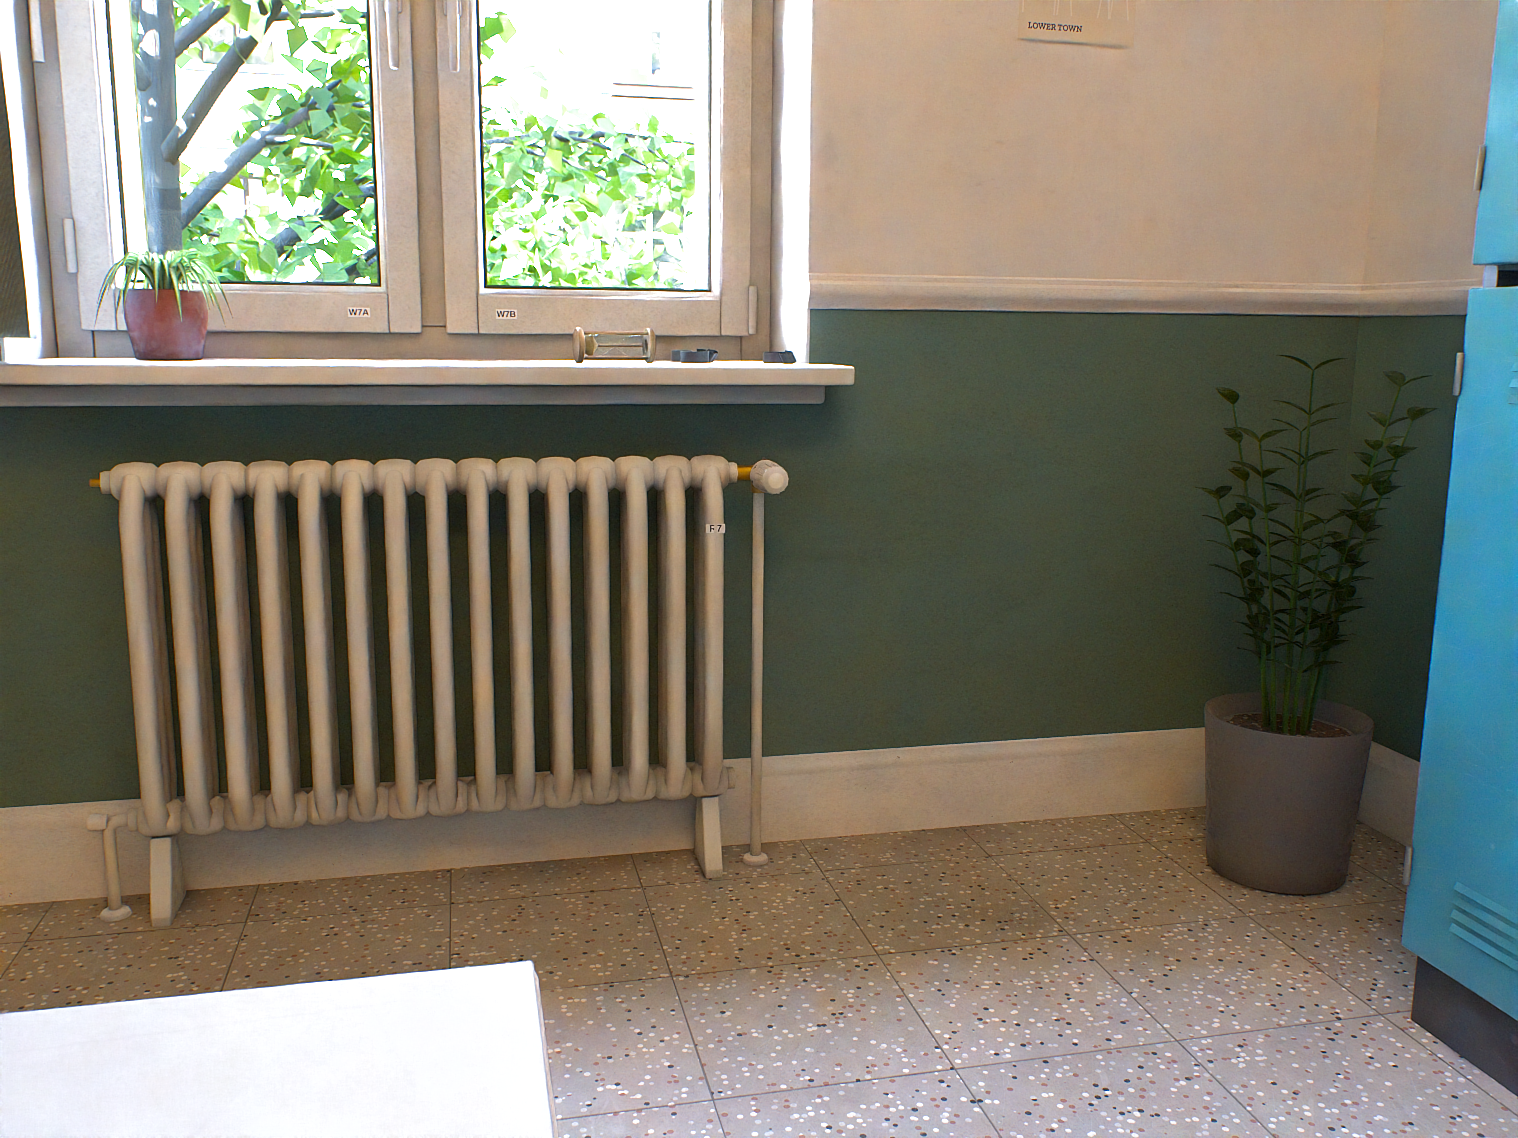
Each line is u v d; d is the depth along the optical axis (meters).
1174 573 2.372
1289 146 2.276
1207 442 2.341
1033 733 2.363
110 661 1.977
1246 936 1.928
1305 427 2.191
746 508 2.165
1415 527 2.245
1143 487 2.327
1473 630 1.528
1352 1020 1.693
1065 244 2.213
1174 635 2.395
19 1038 0.259
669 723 2.055
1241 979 1.799
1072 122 2.178
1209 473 2.353
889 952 1.867
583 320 2.263
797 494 2.181
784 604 2.210
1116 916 1.990
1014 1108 1.494
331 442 1.995
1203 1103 1.507
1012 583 2.301
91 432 1.915
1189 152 2.235
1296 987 1.778
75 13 2.005
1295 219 2.303
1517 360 1.452
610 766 2.045
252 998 0.275
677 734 2.053
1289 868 2.057
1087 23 2.151
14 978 1.769
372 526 2.031
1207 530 2.372
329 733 1.935
